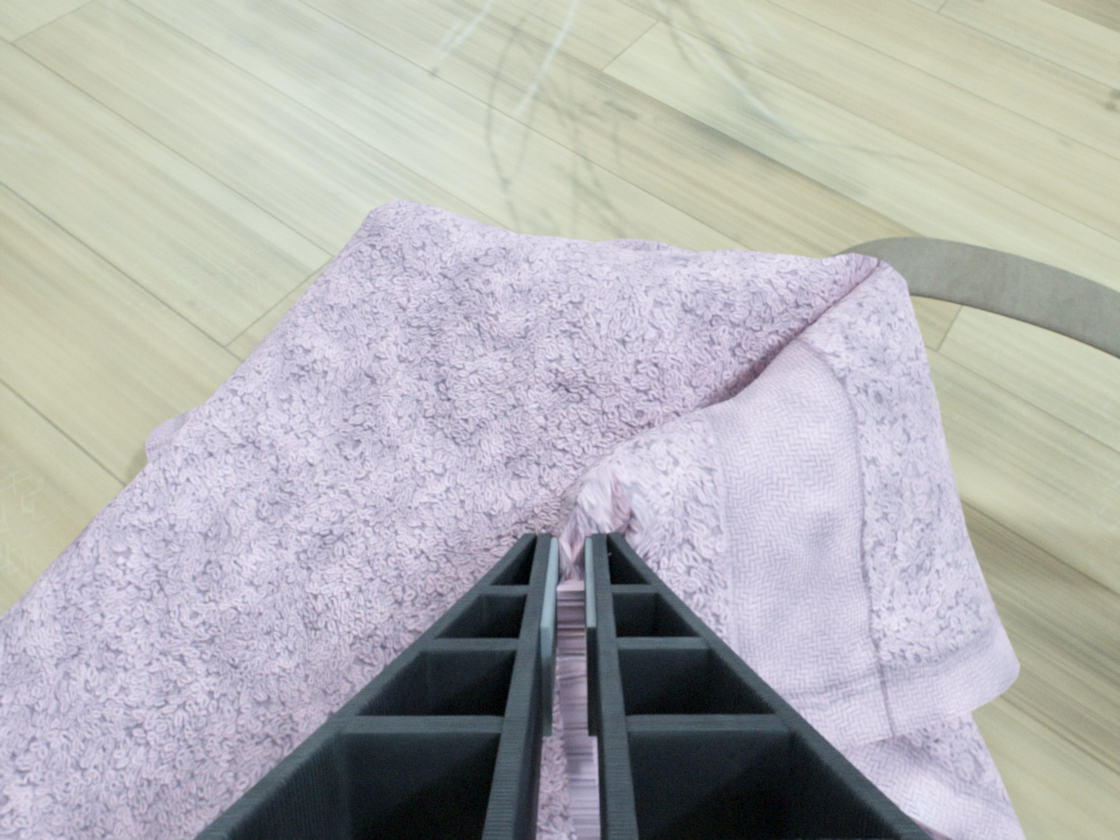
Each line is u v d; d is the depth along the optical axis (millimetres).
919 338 134
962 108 260
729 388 141
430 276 156
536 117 242
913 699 118
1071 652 164
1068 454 190
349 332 157
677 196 228
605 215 222
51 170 215
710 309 140
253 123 231
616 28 269
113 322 191
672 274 144
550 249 152
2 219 205
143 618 140
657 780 56
